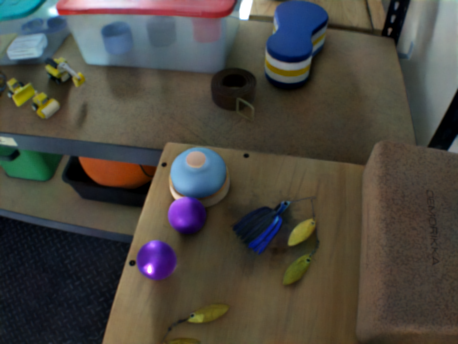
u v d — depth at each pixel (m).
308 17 0.749
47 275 1.009
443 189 0.381
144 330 0.364
